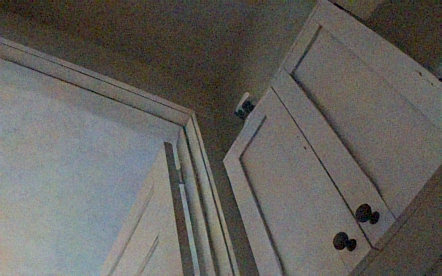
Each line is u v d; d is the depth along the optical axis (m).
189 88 1.976
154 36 1.934
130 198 2.404
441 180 0.638
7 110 2.132
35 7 1.867
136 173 2.319
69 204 2.429
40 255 2.631
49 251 2.613
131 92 1.688
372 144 0.797
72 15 1.886
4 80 1.669
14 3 1.857
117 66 1.841
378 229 0.713
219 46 1.953
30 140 2.220
